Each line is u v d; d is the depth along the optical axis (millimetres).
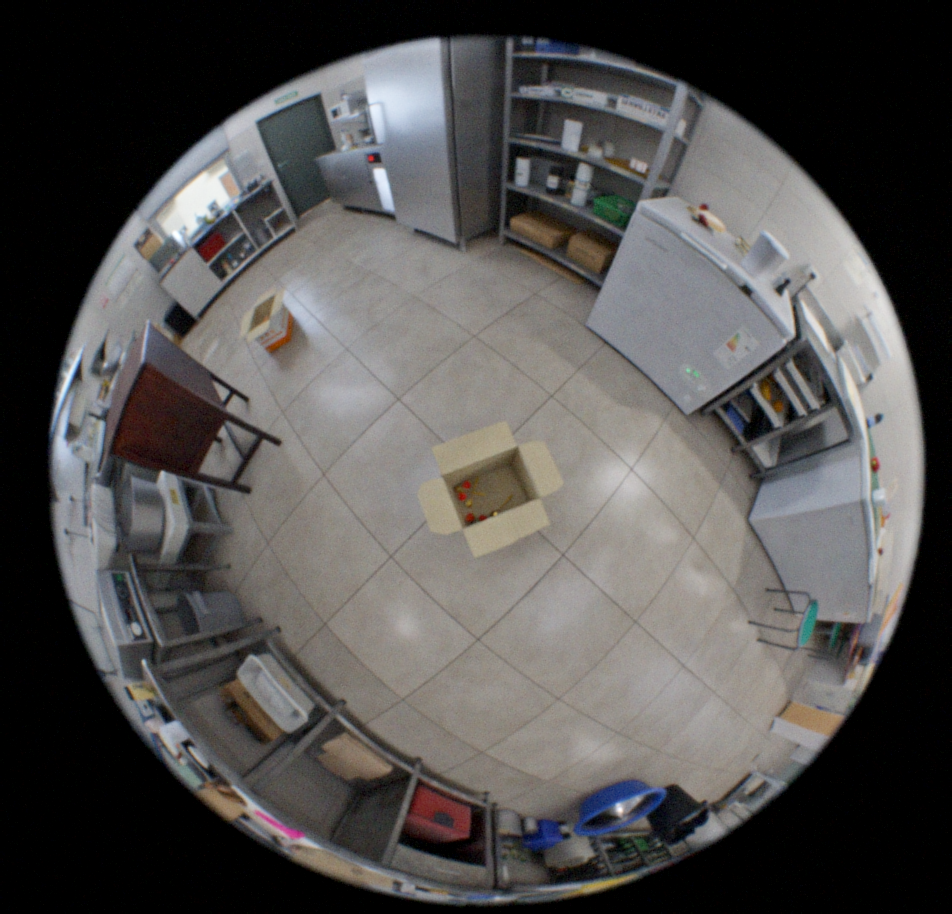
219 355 1395
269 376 1316
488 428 935
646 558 1100
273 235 1601
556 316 1382
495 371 1294
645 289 877
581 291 1440
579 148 652
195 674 523
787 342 622
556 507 1154
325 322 1394
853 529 350
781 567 962
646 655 990
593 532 1130
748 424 1098
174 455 599
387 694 953
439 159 754
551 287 1440
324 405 1261
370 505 1153
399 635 1028
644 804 492
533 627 1042
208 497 1042
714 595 1041
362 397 1267
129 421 316
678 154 387
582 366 1308
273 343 1303
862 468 311
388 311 1394
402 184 1043
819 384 673
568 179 934
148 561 544
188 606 715
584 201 914
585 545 1118
